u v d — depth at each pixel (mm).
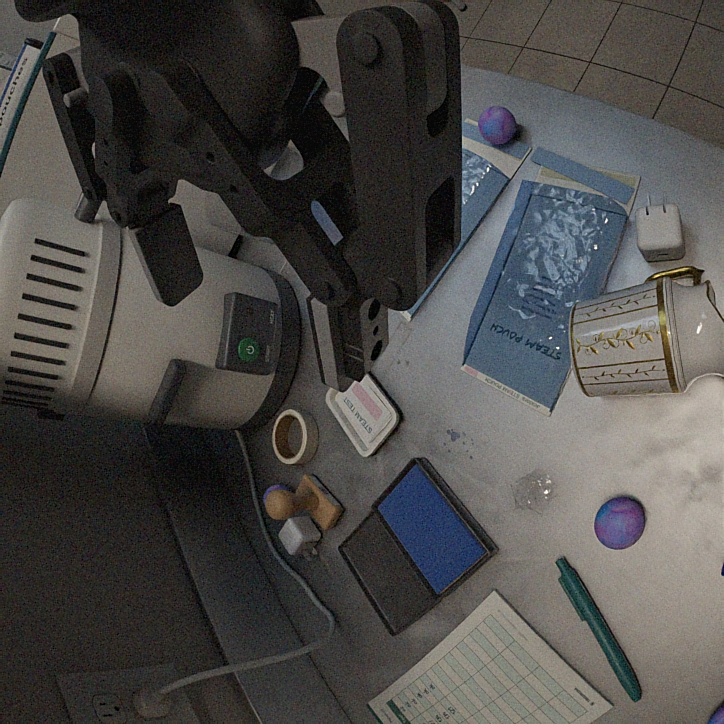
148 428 628
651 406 264
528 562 299
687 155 269
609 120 321
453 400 384
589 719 211
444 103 79
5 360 337
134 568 431
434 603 336
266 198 92
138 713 275
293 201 97
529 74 1401
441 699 304
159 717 284
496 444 345
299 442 517
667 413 254
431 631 338
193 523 522
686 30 968
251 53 76
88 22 94
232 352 465
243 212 98
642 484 255
